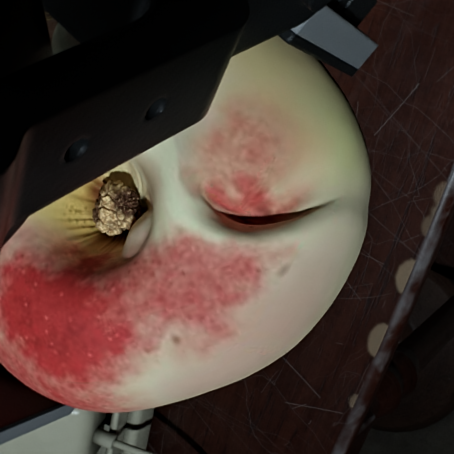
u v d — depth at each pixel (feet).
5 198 0.191
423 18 1.035
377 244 1.130
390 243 1.120
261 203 0.392
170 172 0.377
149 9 0.228
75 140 0.212
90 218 0.441
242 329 0.389
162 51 0.219
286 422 1.264
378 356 1.163
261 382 1.274
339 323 1.184
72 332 0.396
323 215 0.387
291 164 0.389
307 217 0.386
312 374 1.224
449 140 1.049
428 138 1.064
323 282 0.398
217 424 1.336
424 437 3.830
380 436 3.954
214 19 0.234
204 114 0.265
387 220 1.116
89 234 0.436
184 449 1.384
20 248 0.411
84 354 0.397
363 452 4.021
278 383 1.258
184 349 0.390
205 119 0.380
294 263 0.385
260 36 0.295
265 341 0.397
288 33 0.329
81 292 0.396
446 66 1.032
